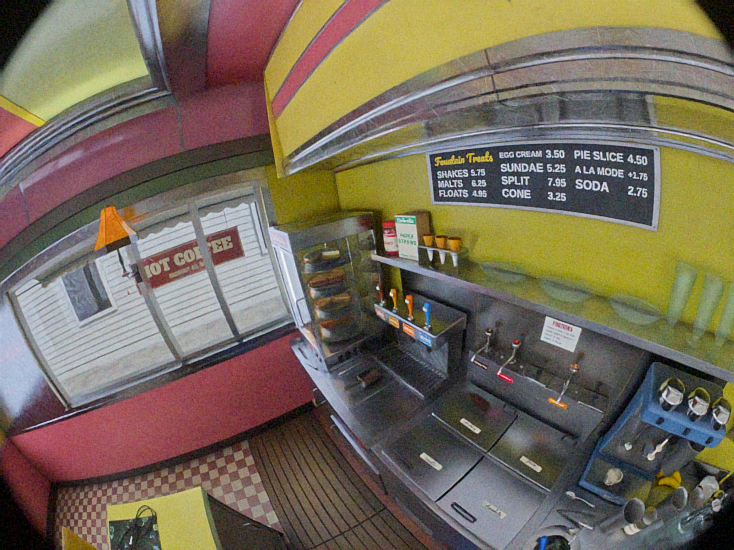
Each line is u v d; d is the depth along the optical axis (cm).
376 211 144.1
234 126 118.6
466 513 47.9
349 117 59.6
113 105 49.9
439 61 33.3
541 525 36.4
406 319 113.0
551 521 36.0
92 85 36.7
